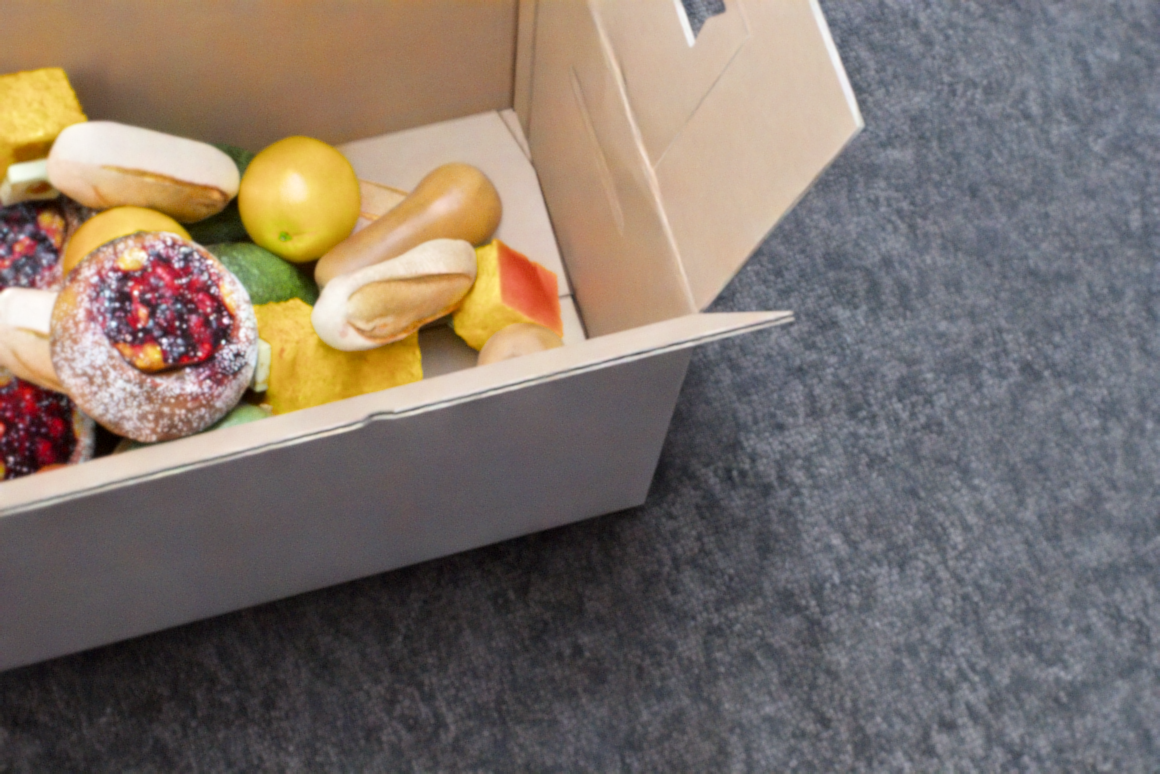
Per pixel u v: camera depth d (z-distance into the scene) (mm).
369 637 1119
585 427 978
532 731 1104
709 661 1128
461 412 899
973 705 1129
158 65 1083
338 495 964
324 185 1100
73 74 1067
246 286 1089
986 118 1285
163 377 998
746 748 1110
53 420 1050
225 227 1154
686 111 860
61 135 1025
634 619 1134
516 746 1100
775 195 797
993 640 1146
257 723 1095
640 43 894
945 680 1134
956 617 1150
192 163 1075
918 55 1300
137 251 999
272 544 1011
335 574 1104
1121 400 1212
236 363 1001
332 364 1079
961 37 1308
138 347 987
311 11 1077
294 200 1094
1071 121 1288
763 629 1137
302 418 770
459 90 1213
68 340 968
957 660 1139
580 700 1113
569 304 1200
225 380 1003
